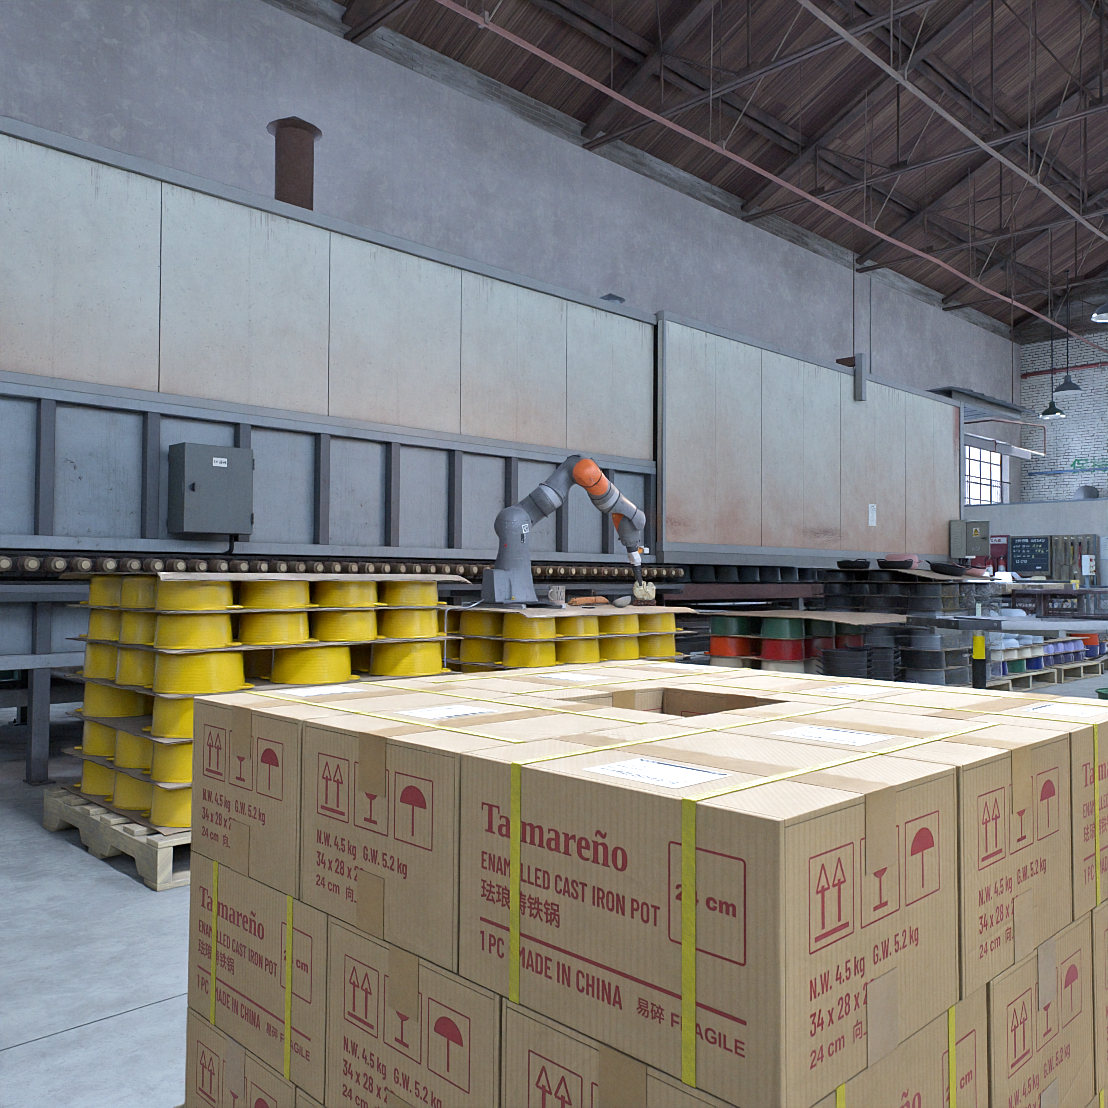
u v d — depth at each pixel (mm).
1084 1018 1051
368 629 3417
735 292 14332
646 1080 722
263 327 5039
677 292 13368
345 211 9667
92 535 4466
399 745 955
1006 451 11837
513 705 1217
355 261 5437
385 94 10028
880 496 9510
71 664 4333
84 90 7962
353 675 3396
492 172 11035
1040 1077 958
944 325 19316
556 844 795
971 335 20216
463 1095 872
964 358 19957
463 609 4244
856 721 1100
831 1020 687
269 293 5067
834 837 695
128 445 4585
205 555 4502
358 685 1431
